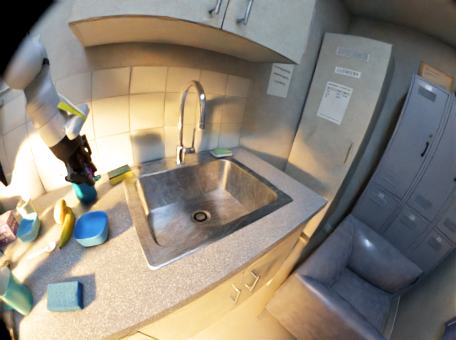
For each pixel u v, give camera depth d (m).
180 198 0.729
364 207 1.124
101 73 0.299
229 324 0.902
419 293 0.818
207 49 0.516
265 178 0.729
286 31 0.403
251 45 0.416
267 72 0.802
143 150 0.602
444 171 0.606
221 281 0.337
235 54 0.576
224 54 0.583
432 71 0.457
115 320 0.176
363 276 0.843
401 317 0.821
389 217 0.986
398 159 0.845
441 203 0.660
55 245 0.207
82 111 0.161
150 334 0.331
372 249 0.816
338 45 0.796
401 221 0.918
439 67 0.503
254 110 0.921
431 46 0.446
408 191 0.841
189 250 0.355
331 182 1.242
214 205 0.766
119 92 0.395
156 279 0.277
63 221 0.263
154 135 0.604
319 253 0.669
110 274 0.243
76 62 0.197
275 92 0.937
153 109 0.536
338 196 1.423
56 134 0.132
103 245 0.287
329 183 1.258
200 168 0.732
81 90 0.276
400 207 0.908
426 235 0.774
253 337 0.853
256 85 0.816
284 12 0.339
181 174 0.674
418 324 0.567
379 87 0.746
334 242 0.749
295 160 1.430
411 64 0.702
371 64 0.709
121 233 0.334
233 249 0.392
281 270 1.357
